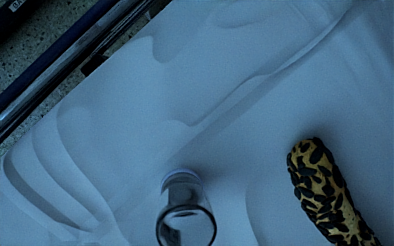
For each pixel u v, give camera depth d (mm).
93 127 155
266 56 156
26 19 734
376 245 167
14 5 656
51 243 169
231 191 173
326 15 155
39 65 269
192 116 160
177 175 156
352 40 160
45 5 731
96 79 158
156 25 155
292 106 165
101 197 166
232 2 147
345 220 160
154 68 151
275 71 159
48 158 157
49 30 745
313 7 153
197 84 156
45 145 157
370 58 163
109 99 153
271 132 167
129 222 172
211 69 154
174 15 152
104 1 262
